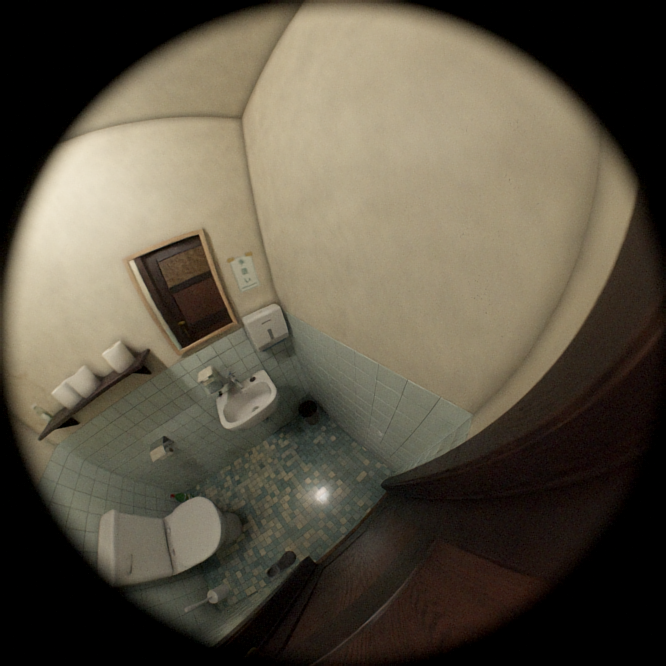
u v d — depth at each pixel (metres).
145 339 0.442
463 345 0.255
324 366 0.863
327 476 0.999
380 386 0.541
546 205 0.063
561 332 0.085
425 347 0.331
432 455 0.387
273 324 0.872
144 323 0.425
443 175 0.139
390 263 0.300
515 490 0.082
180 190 0.332
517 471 0.087
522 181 0.070
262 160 0.382
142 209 0.256
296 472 1.033
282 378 1.202
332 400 1.094
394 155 0.164
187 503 0.443
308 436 1.325
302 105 0.165
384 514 0.539
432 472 0.269
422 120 0.097
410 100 0.081
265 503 0.789
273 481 0.956
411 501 0.403
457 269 0.206
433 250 0.222
